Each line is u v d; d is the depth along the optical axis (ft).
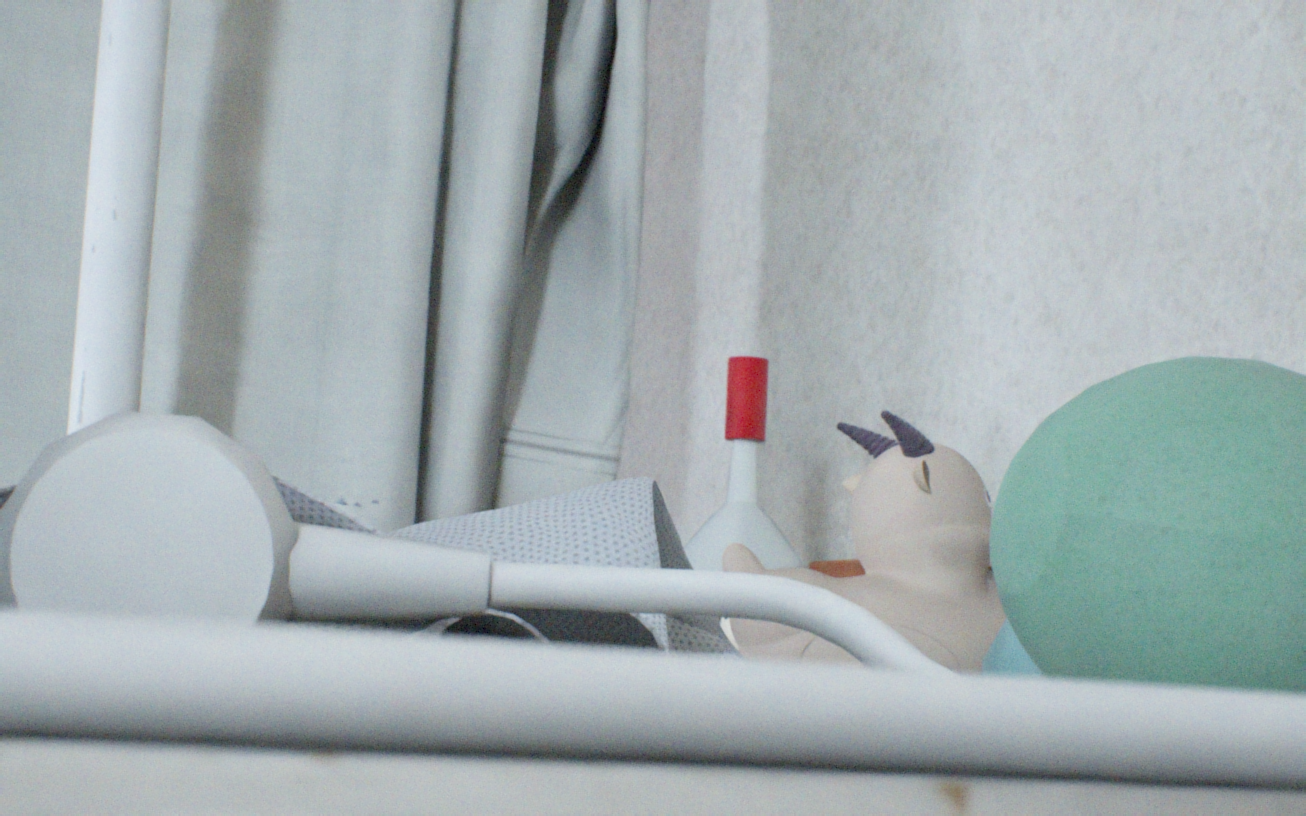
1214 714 0.470
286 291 3.180
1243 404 1.102
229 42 3.232
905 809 0.393
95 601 0.964
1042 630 1.123
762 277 3.553
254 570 0.973
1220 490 1.076
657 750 0.415
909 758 0.443
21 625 0.359
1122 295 2.725
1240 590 1.070
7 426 3.034
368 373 3.175
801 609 1.017
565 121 3.410
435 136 3.239
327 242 3.224
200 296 3.153
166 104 3.197
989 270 2.986
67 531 0.966
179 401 3.119
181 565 0.969
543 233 3.426
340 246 3.221
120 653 0.362
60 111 3.127
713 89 3.773
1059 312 2.837
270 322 3.164
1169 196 2.663
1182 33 2.671
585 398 3.342
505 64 3.294
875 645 1.004
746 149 3.645
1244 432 1.089
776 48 3.586
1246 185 2.541
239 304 3.157
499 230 3.268
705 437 3.676
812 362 3.385
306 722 0.375
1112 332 2.736
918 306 3.134
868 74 3.319
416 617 1.008
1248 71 2.557
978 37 3.064
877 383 3.212
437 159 3.247
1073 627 1.105
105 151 2.826
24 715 0.357
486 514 1.485
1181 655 1.083
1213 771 0.470
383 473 3.171
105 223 2.813
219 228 3.177
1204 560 1.071
